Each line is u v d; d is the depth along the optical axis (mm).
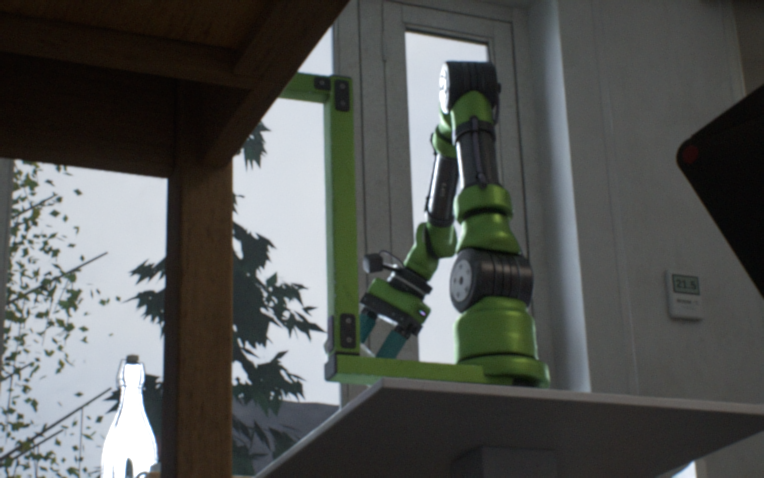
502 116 3821
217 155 953
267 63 843
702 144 685
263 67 847
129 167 965
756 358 3661
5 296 3158
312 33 814
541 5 3900
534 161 3804
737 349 3649
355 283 1839
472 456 1840
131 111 974
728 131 676
